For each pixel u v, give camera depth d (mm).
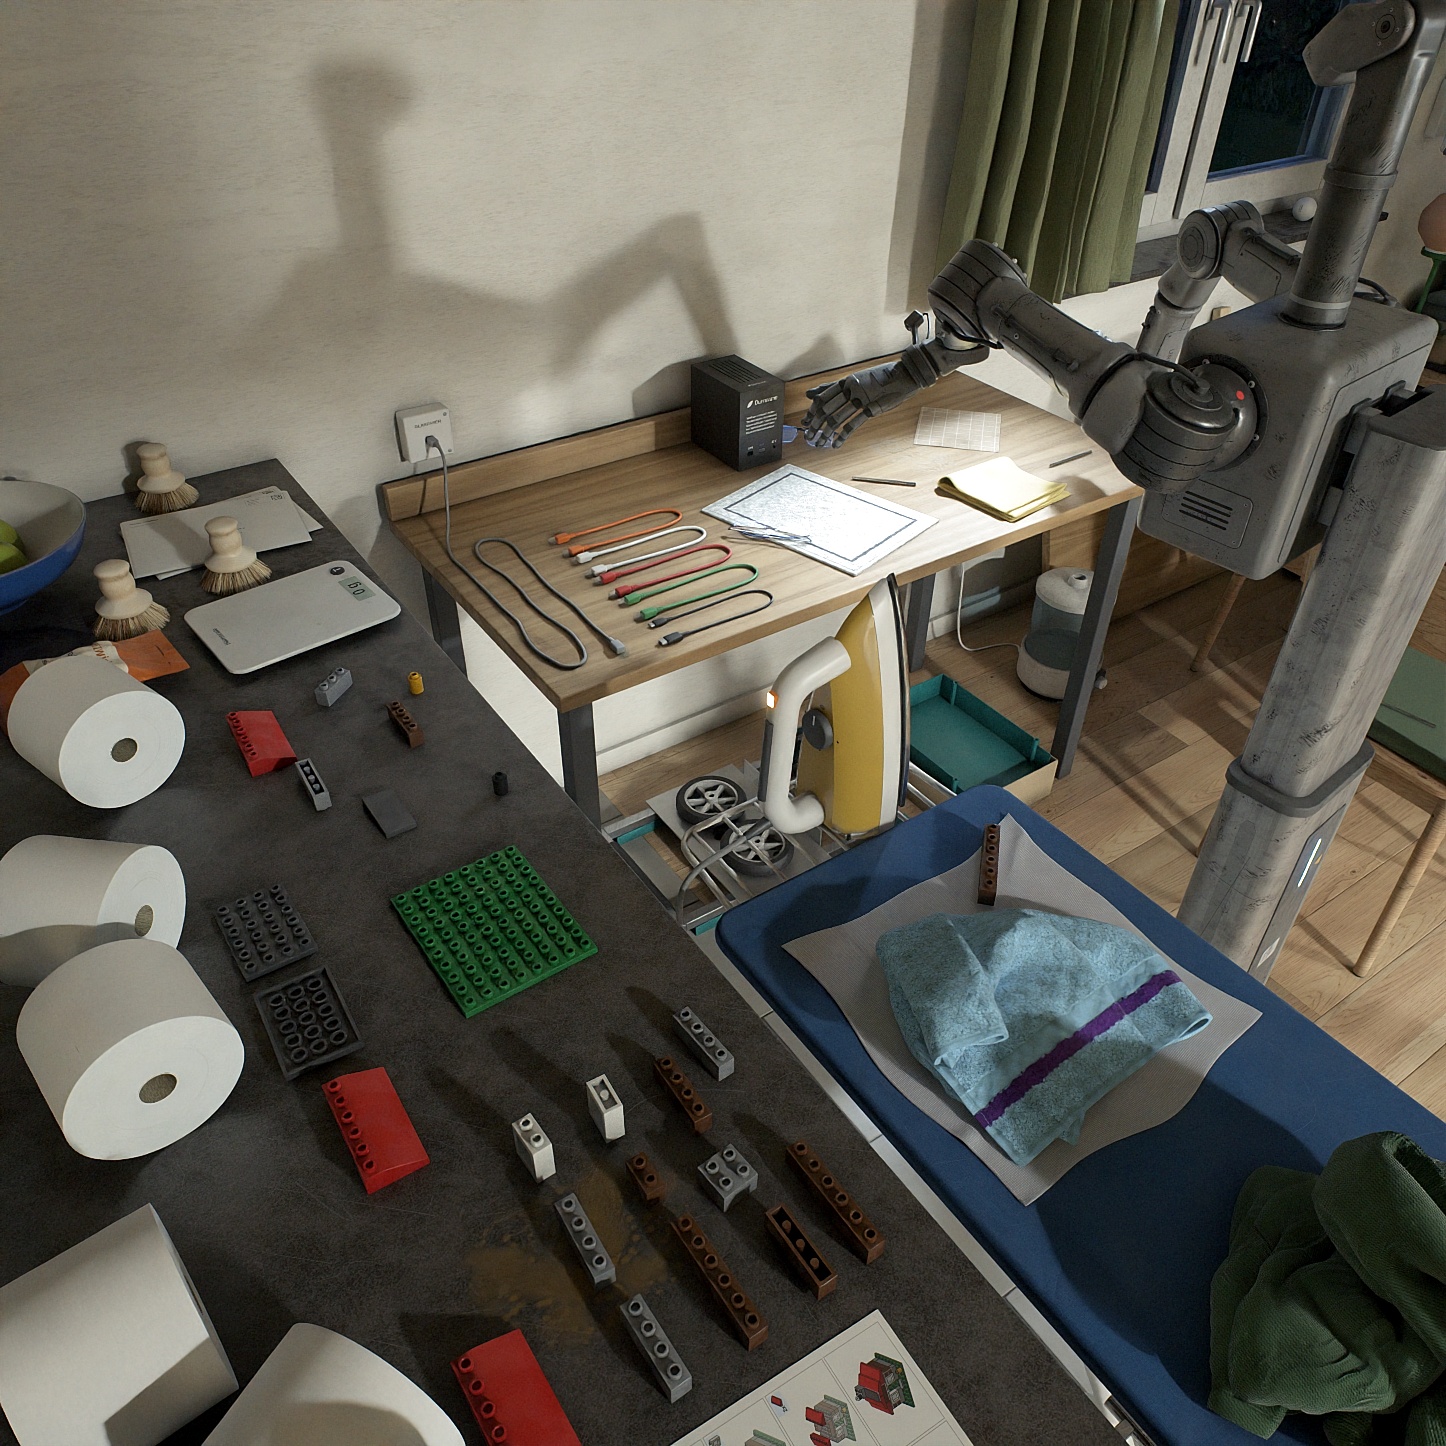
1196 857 2416
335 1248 808
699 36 1848
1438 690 2117
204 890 1076
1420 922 2280
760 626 1707
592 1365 749
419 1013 968
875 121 2123
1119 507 2199
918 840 1172
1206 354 1205
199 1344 663
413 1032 953
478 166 1756
